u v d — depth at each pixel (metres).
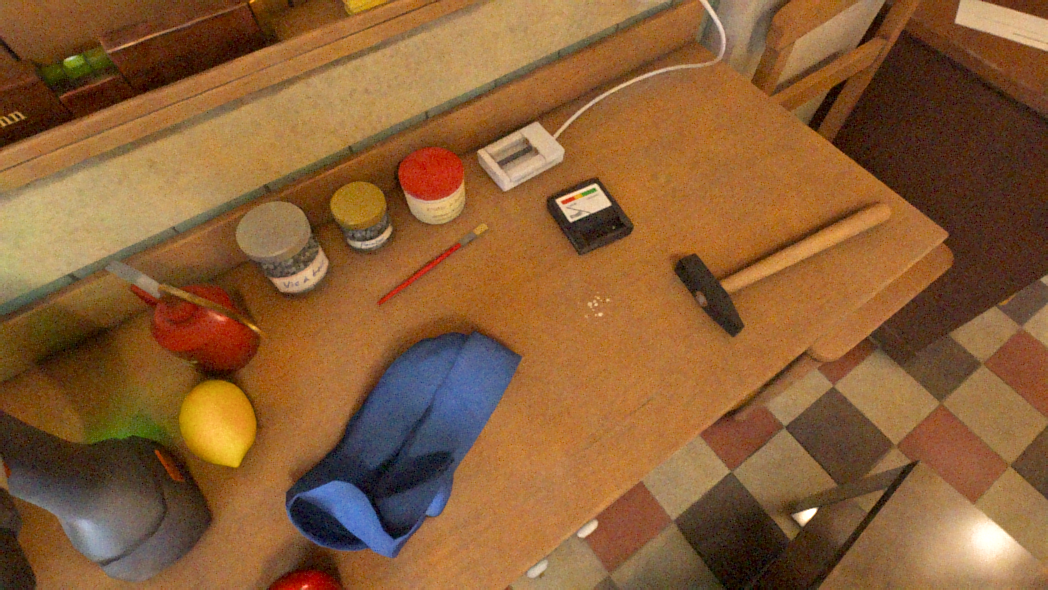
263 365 0.544
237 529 0.469
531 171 0.657
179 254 0.542
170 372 0.539
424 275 0.598
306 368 0.543
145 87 0.373
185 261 0.553
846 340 1.027
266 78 0.397
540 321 0.572
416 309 0.577
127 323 0.564
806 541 1.127
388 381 0.485
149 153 0.462
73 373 0.537
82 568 0.453
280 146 0.533
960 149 1.111
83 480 0.382
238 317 0.382
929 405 1.446
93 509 0.393
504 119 0.683
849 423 1.419
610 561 1.251
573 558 1.253
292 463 0.497
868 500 1.325
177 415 0.518
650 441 0.512
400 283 0.593
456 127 0.643
